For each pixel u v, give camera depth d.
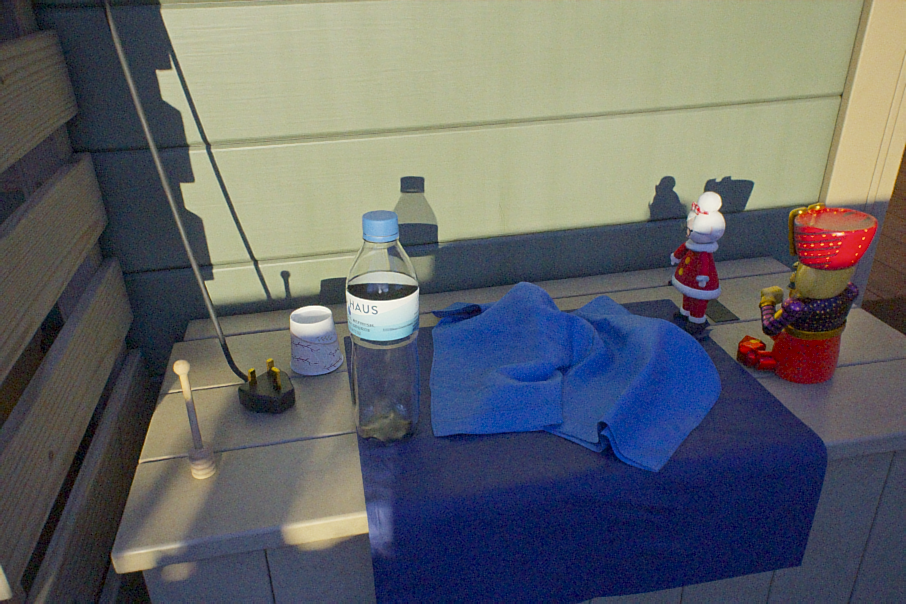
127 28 0.731
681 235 0.956
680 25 0.833
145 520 0.571
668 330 0.702
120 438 0.758
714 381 0.694
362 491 0.592
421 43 0.788
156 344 0.888
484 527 0.588
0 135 0.556
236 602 0.614
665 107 0.874
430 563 0.594
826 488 0.686
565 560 0.621
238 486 0.603
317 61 0.777
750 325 0.818
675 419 0.658
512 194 0.886
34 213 0.602
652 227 0.943
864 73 0.884
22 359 0.723
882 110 0.911
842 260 0.648
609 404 0.677
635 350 0.693
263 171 0.818
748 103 0.896
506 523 0.590
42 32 0.688
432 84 0.810
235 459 0.634
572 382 0.712
